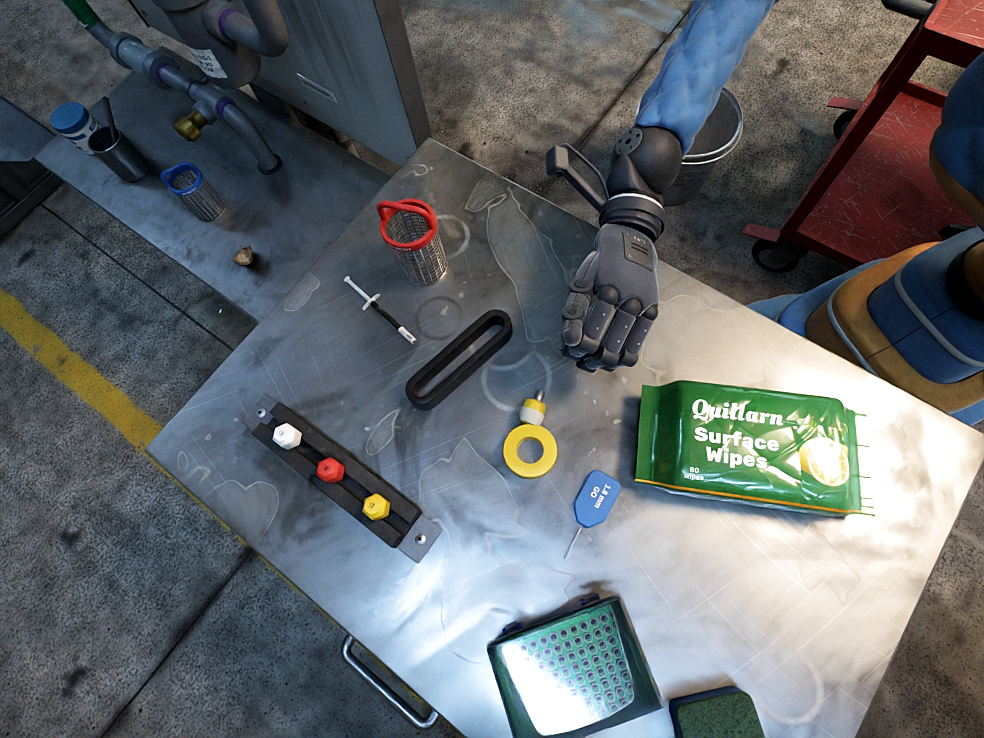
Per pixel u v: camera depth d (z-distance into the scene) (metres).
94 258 1.814
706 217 1.672
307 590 0.552
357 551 0.561
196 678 1.341
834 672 0.489
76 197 1.913
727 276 1.597
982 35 0.899
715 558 0.530
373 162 1.856
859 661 0.491
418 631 0.530
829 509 0.497
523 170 1.792
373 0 0.672
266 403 0.624
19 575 1.467
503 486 0.571
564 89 1.897
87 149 1.132
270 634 1.362
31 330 1.736
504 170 1.798
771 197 1.677
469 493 0.572
